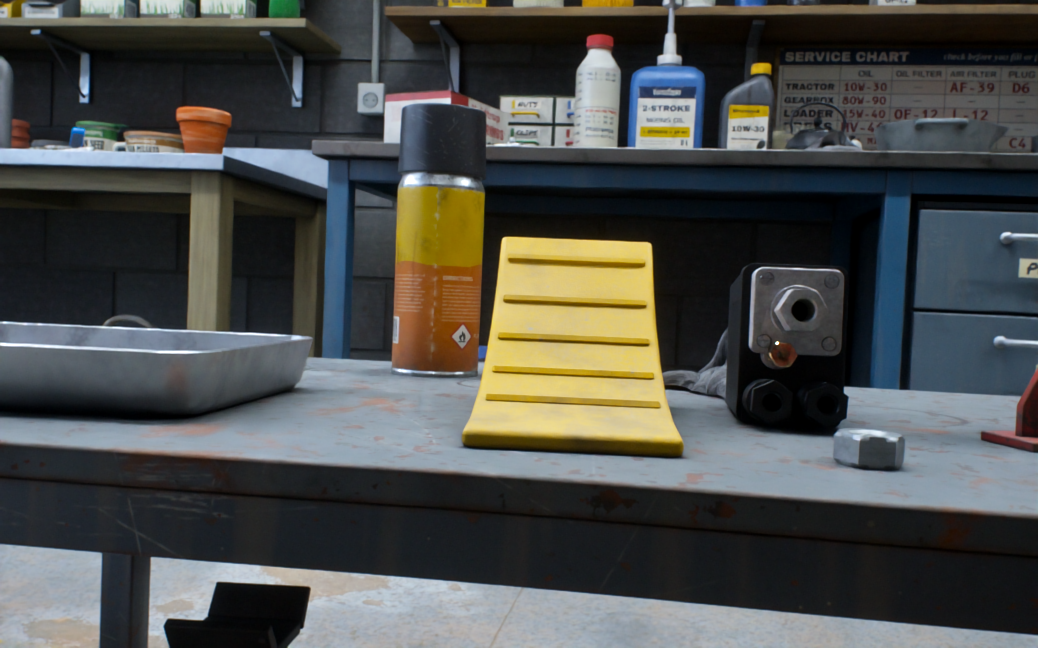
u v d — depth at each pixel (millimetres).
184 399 422
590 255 547
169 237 2677
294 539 339
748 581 316
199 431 394
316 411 470
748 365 490
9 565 1869
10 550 1970
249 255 2644
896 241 1762
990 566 305
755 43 2276
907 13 2129
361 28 2575
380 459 345
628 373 457
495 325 502
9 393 422
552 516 326
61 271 2729
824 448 420
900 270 1762
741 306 491
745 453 395
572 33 2386
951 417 567
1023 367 1744
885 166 1738
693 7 2198
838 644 1621
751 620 1721
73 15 2505
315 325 2535
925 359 1769
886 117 2369
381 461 341
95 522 350
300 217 2529
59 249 2728
